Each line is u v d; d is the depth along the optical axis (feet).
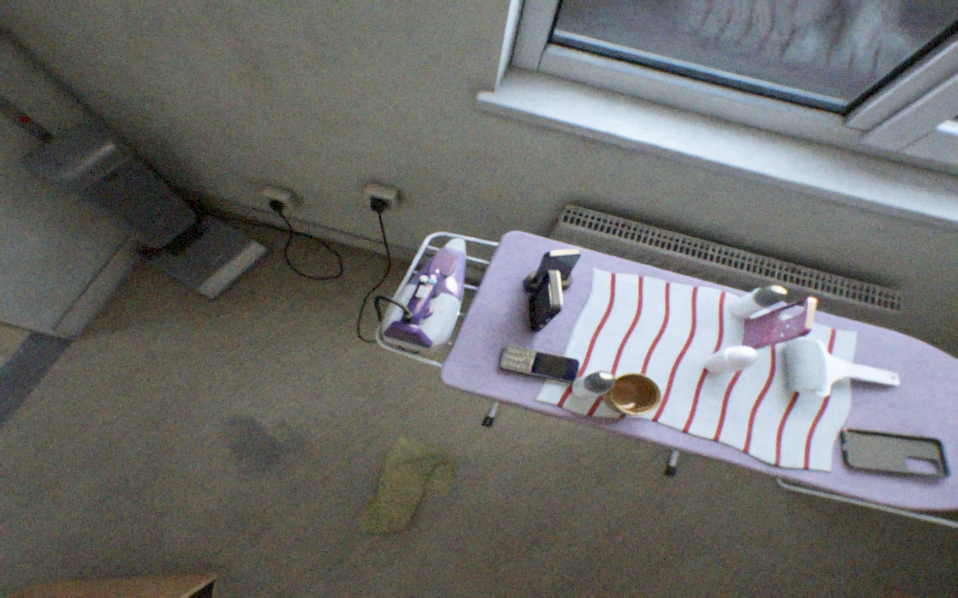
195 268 5.426
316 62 2.944
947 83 2.253
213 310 5.520
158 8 2.882
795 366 2.622
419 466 4.938
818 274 3.530
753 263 3.508
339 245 5.934
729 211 3.271
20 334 5.265
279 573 4.615
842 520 5.173
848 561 5.029
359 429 5.161
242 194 5.331
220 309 5.531
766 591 4.868
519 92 2.798
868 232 3.094
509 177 3.601
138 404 5.086
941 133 2.487
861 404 2.663
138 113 4.184
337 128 3.577
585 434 5.313
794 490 5.250
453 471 5.059
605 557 4.873
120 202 4.179
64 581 4.465
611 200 3.530
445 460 5.002
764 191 2.981
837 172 2.749
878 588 4.959
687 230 3.637
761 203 3.099
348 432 5.141
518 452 5.192
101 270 5.227
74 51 3.560
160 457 4.913
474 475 5.074
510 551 4.831
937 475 2.493
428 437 5.183
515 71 2.856
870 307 3.462
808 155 2.780
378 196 4.225
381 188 4.225
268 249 5.734
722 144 2.765
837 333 2.805
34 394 5.049
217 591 4.527
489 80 2.707
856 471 2.526
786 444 2.544
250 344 5.409
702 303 2.816
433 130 3.292
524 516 4.961
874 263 3.399
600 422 2.525
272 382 5.274
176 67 3.388
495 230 4.520
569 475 5.142
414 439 5.151
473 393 2.552
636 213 3.605
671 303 2.802
